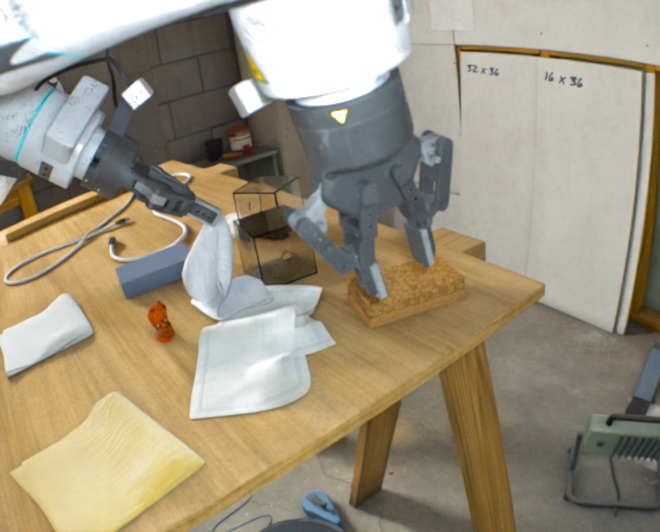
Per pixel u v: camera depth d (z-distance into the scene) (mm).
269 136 2652
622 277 1632
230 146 2753
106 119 2264
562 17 1450
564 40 1491
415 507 1251
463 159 2053
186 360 567
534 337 1781
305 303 599
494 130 1881
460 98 1987
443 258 697
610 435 1089
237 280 672
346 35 253
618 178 1527
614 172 1531
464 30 1794
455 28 1820
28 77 227
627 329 1734
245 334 557
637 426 1060
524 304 592
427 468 1357
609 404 1438
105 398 489
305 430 454
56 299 710
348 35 253
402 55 280
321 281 683
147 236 920
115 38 202
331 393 493
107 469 425
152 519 379
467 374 779
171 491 405
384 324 581
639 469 1205
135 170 550
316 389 501
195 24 2354
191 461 423
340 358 538
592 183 1615
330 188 344
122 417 469
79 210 1167
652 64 1288
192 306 670
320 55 259
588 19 1378
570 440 1351
